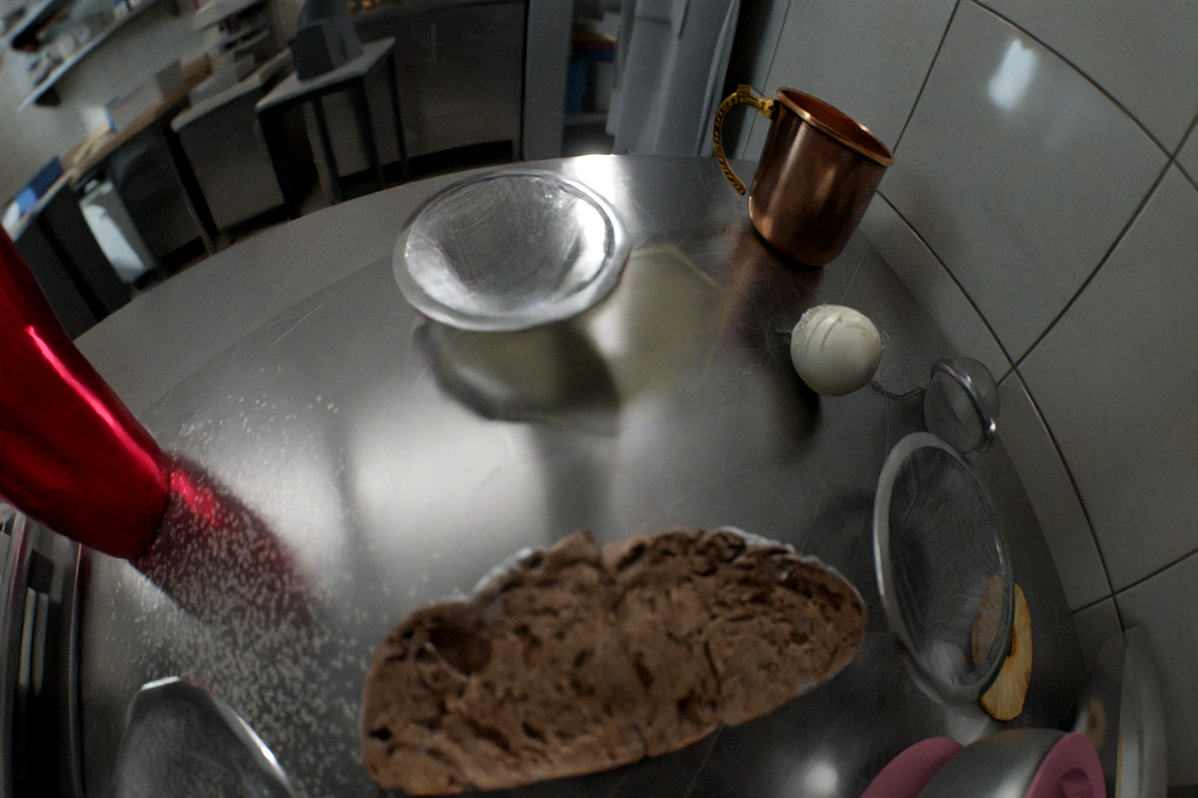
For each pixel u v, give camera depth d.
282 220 1.521
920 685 0.086
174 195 0.966
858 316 0.148
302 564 0.109
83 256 0.547
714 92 0.417
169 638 0.071
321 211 0.215
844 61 0.272
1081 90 0.079
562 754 0.086
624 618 0.111
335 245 0.197
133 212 0.824
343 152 1.420
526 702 0.094
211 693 0.053
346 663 0.096
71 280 0.492
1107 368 0.114
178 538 0.093
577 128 2.281
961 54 0.159
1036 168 0.138
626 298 0.199
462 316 0.137
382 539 0.122
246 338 0.152
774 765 0.097
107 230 0.741
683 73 0.442
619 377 0.173
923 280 0.273
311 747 0.076
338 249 0.195
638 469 0.152
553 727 0.091
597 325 0.187
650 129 0.602
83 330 0.595
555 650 0.102
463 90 1.488
